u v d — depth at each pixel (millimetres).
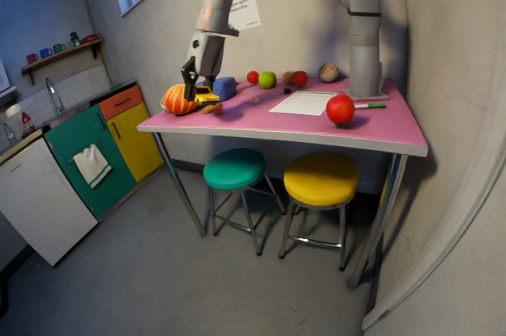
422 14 347
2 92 671
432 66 347
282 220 1139
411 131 326
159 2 967
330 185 665
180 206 1413
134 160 1588
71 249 1151
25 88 1001
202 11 375
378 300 530
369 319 506
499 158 124
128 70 1483
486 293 96
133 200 1580
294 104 555
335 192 638
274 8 743
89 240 1223
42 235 913
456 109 245
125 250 1116
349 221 1016
